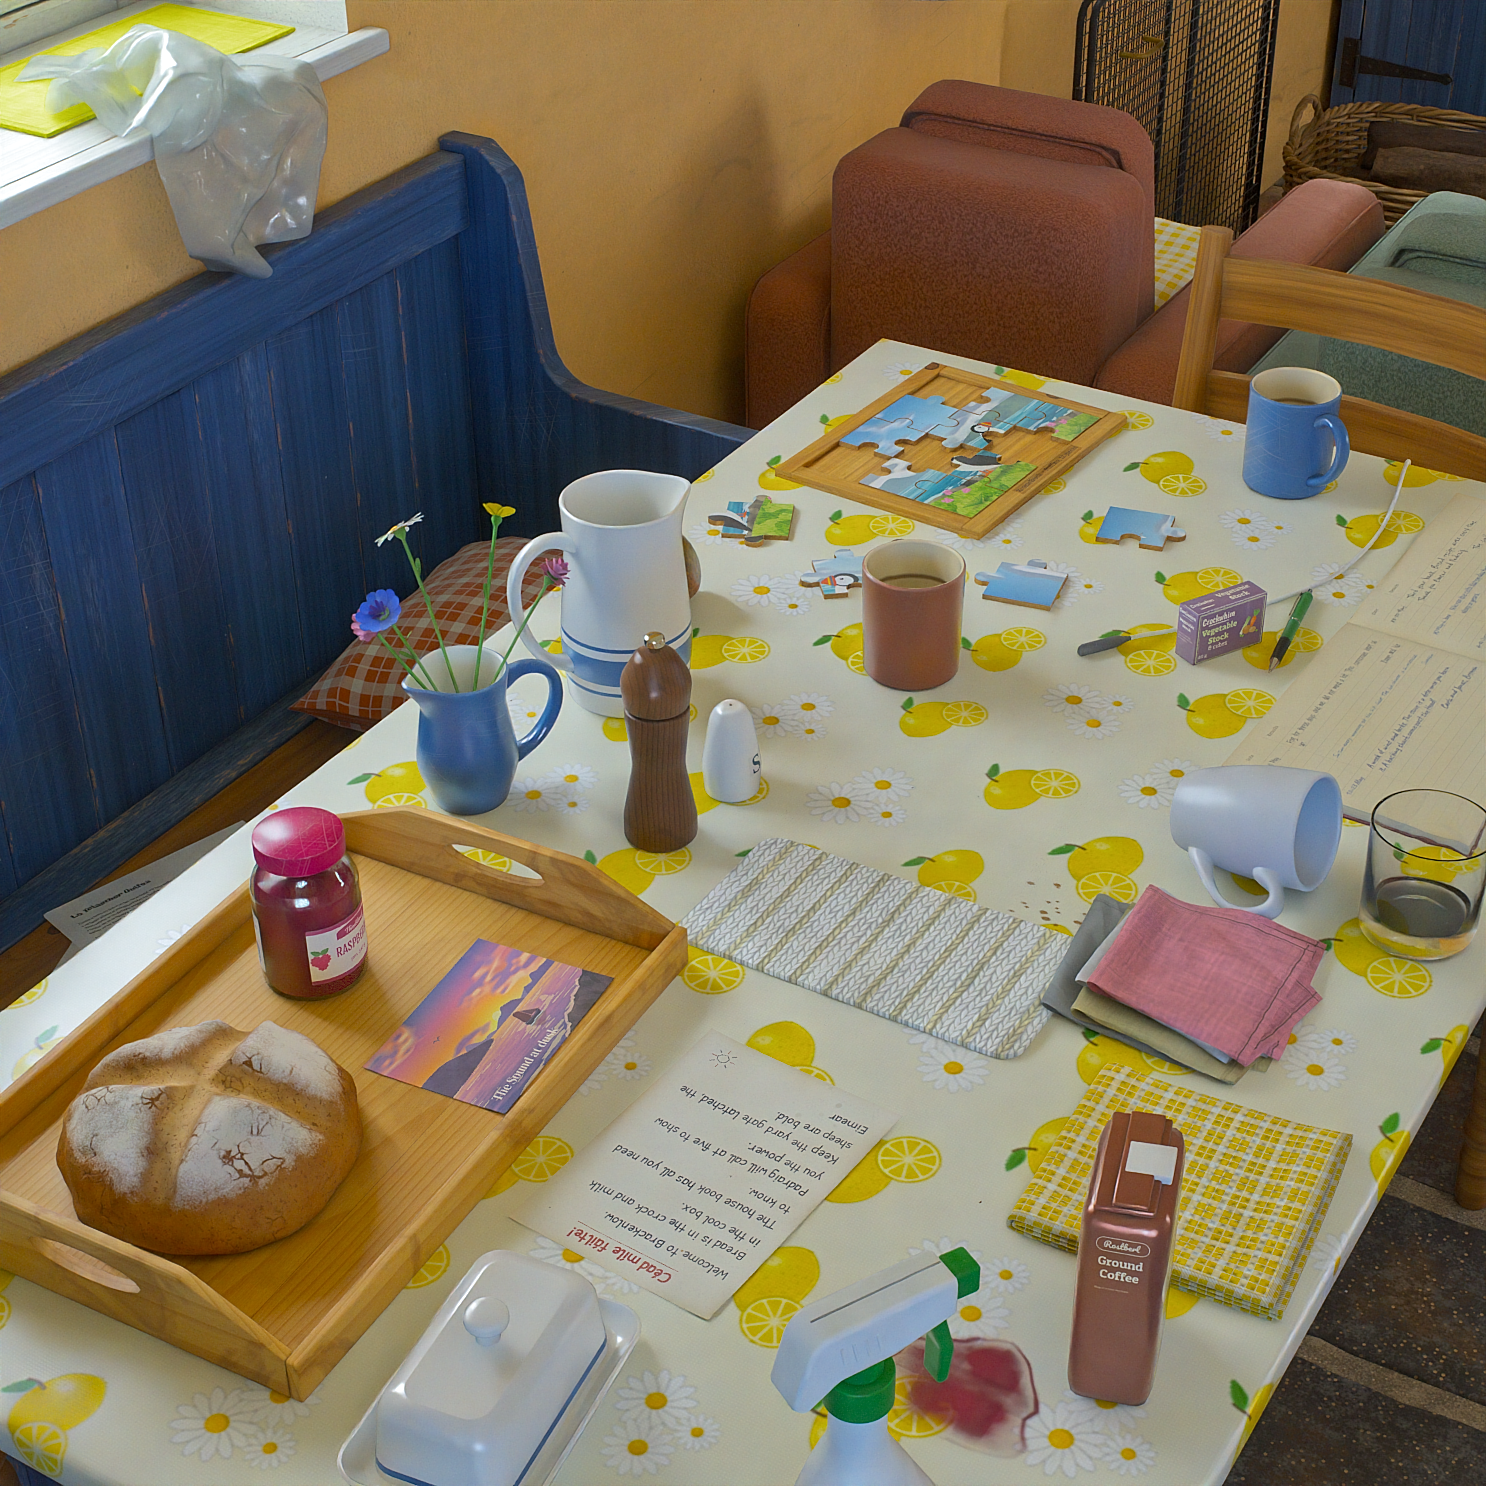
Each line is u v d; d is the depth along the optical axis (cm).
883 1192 151.5
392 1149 153.9
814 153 327.2
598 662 192.5
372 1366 140.3
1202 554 216.6
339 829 162.4
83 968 170.3
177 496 233.6
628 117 286.3
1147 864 179.0
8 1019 165.8
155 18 242.7
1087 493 226.0
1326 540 218.4
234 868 179.7
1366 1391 236.1
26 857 229.5
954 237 288.9
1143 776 188.4
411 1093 158.2
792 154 322.2
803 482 227.6
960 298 292.5
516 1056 161.0
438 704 179.1
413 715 196.3
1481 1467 228.3
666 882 177.8
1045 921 173.6
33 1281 145.5
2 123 218.3
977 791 186.8
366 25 241.6
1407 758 188.2
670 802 178.7
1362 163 422.7
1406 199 400.5
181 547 236.2
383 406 257.5
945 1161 153.7
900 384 243.2
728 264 315.9
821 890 176.1
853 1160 153.7
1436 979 167.8
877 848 181.0
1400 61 492.0
